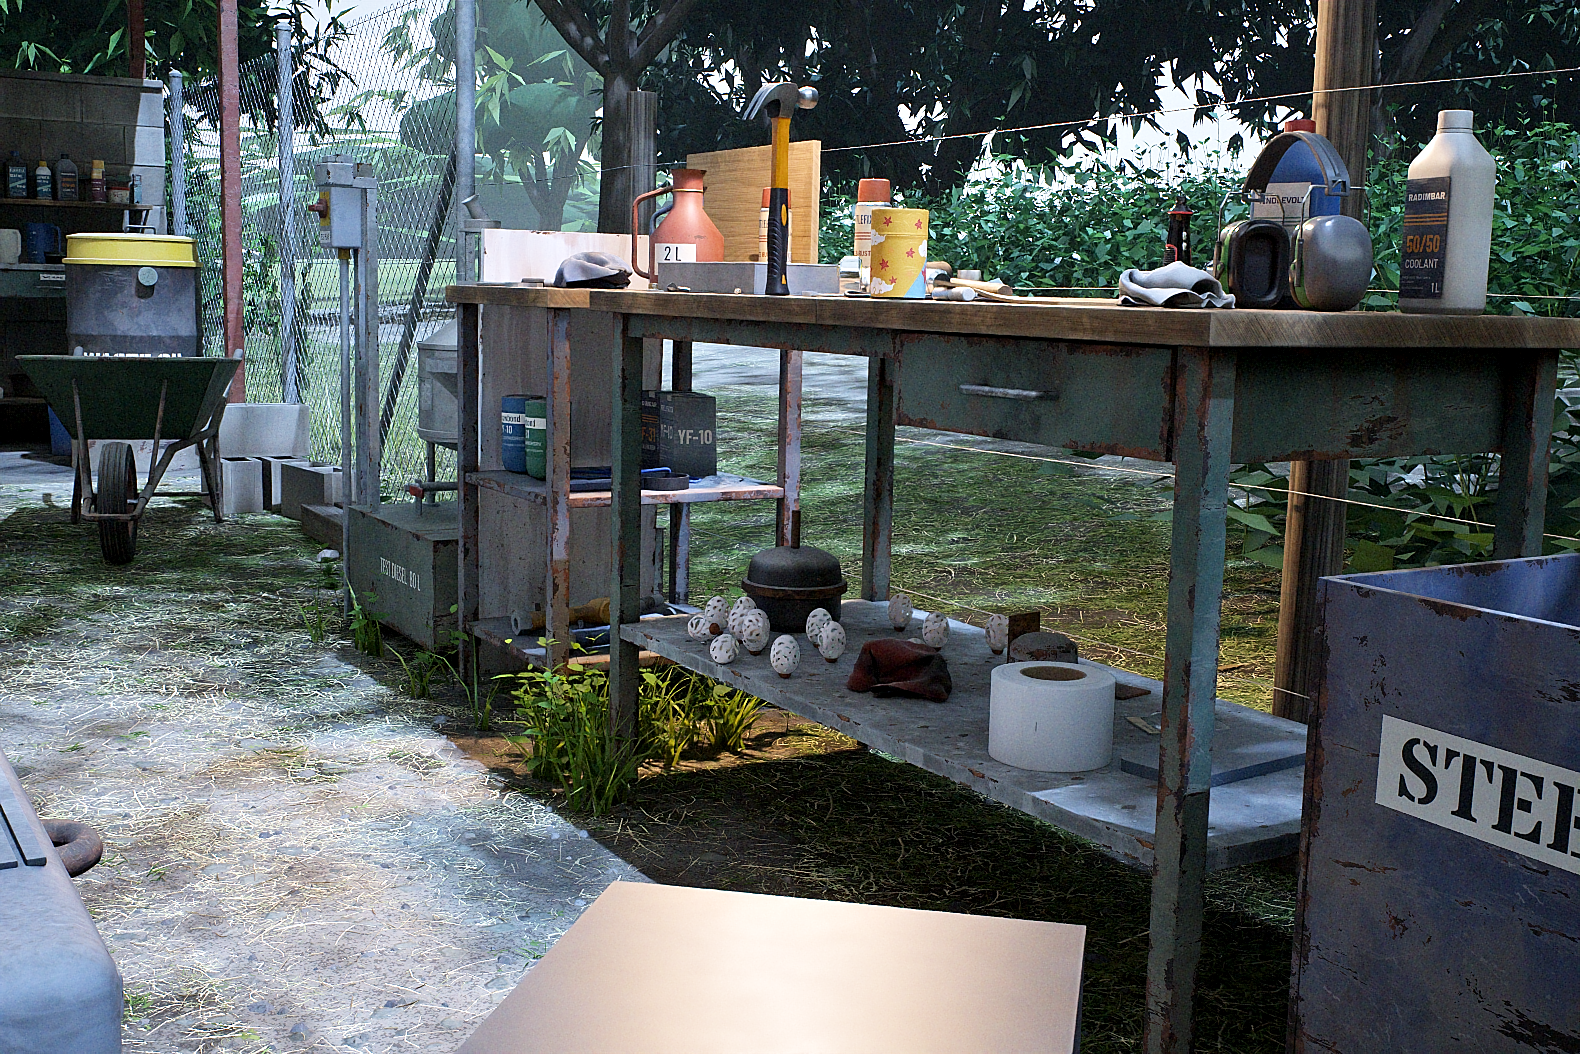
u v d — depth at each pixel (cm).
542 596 383.8
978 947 100.6
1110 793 201.2
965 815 285.8
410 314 602.1
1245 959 226.5
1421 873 156.4
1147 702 246.8
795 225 345.0
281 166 731.3
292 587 478.9
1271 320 171.3
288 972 214.6
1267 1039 202.2
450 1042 196.0
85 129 873.2
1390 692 158.3
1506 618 147.3
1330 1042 166.7
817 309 228.4
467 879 249.4
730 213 367.5
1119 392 183.9
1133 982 218.0
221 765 304.1
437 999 207.6
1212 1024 206.0
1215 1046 200.0
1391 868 159.3
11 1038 60.5
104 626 420.2
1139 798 199.5
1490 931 150.4
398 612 396.4
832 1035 88.3
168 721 332.9
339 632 420.0
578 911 237.8
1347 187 196.7
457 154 549.8
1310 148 199.1
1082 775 208.5
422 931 229.1
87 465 521.9
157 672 373.4
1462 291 197.8
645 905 106.1
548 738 289.8
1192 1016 183.3
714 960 97.7
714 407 364.7
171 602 452.8
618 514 291.8
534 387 373.2
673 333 273.1
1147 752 213.6
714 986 94.1
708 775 304.5
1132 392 182.1
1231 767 207.8
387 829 271.1
